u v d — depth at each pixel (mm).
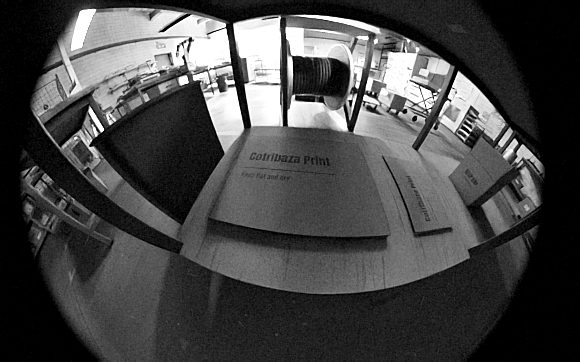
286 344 217
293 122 898
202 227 326
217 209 353
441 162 496
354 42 494
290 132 666
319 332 242
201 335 206
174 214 352
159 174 280
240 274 247
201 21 2796
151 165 250
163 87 1404
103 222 433
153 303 238
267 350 199
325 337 225
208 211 364
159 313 217
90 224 229
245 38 4038
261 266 262
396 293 279
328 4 217
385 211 337
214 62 4965
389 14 157
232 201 372
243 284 377
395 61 3425
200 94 387
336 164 468
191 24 2606
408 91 3230
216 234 315
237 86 534
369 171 439
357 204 349
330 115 1004
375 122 1321
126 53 1116
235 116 1435
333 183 408
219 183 442
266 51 4528
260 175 441
